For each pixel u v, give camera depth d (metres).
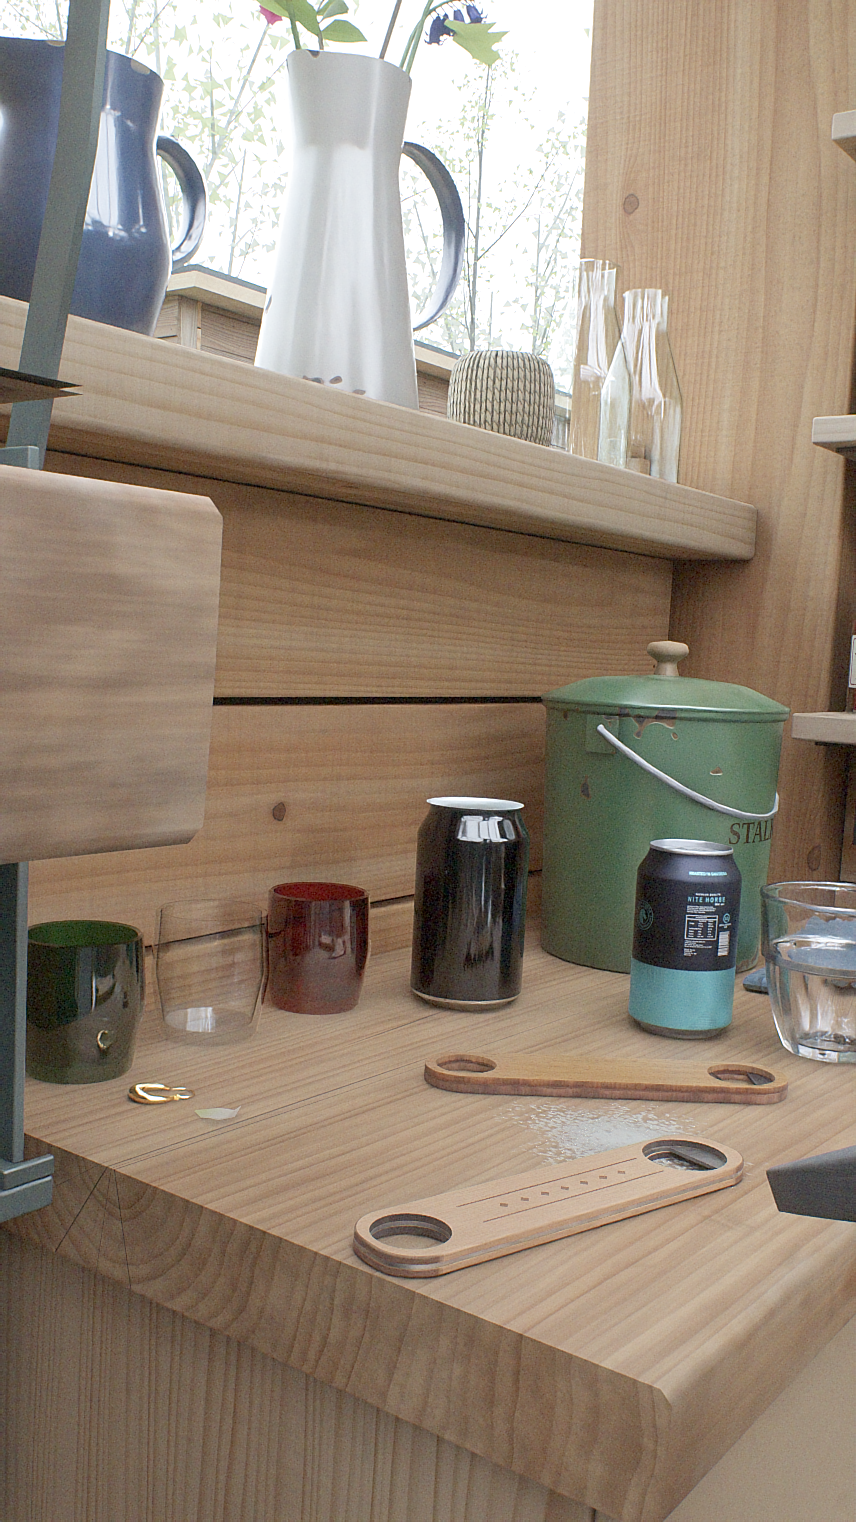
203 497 0.259
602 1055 0.705
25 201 0.604
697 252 1.185
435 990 0.773
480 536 0.965
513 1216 0.479
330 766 0.859
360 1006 0.777
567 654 1.077
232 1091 0.620
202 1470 0.518
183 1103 0.601
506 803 0.809
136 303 0.634
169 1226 0.505
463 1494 0.443
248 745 0.797
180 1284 0.503
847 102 1.100
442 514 0.901
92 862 0.711
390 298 0.783
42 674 0.230
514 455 0.855
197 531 0.254
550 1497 0.423
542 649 1.046
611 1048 0.718
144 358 0.609
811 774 1.144
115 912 0.726
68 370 0.576
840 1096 0.655
